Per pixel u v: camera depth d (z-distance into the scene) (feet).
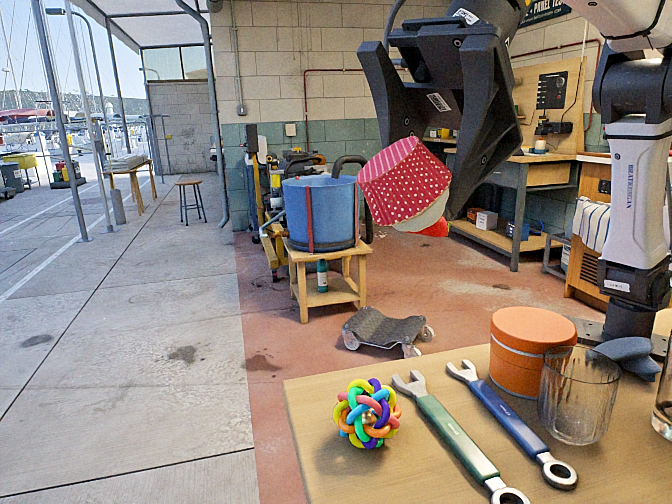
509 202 13.081
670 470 1.334
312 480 1.366
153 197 21.445
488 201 13.867
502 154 1.059
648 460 1.379
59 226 16.734
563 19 10.189
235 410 5.681
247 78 13.569
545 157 9.447
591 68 9.587
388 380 1.876
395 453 1.465
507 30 1.008
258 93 13.787
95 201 21.993
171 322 8.268
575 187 10.469
